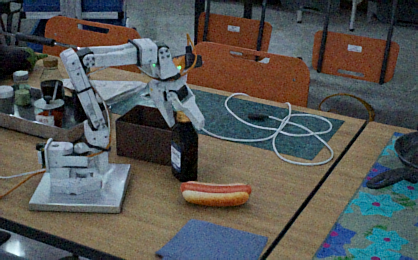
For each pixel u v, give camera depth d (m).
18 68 1.820
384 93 3.877
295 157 1.423
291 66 1.830
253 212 1.217
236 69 1.903
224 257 1.082
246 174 1.348
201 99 1.705
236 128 1.548
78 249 1.119
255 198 1.263
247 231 1.160
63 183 1.234
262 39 3.111
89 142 1.229
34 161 1.377
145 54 1.193
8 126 1.507
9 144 1.446
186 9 5.503
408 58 4.477
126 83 1.781
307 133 1.532
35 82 1.788
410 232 1.168
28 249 2.391
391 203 1.257
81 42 2.125
